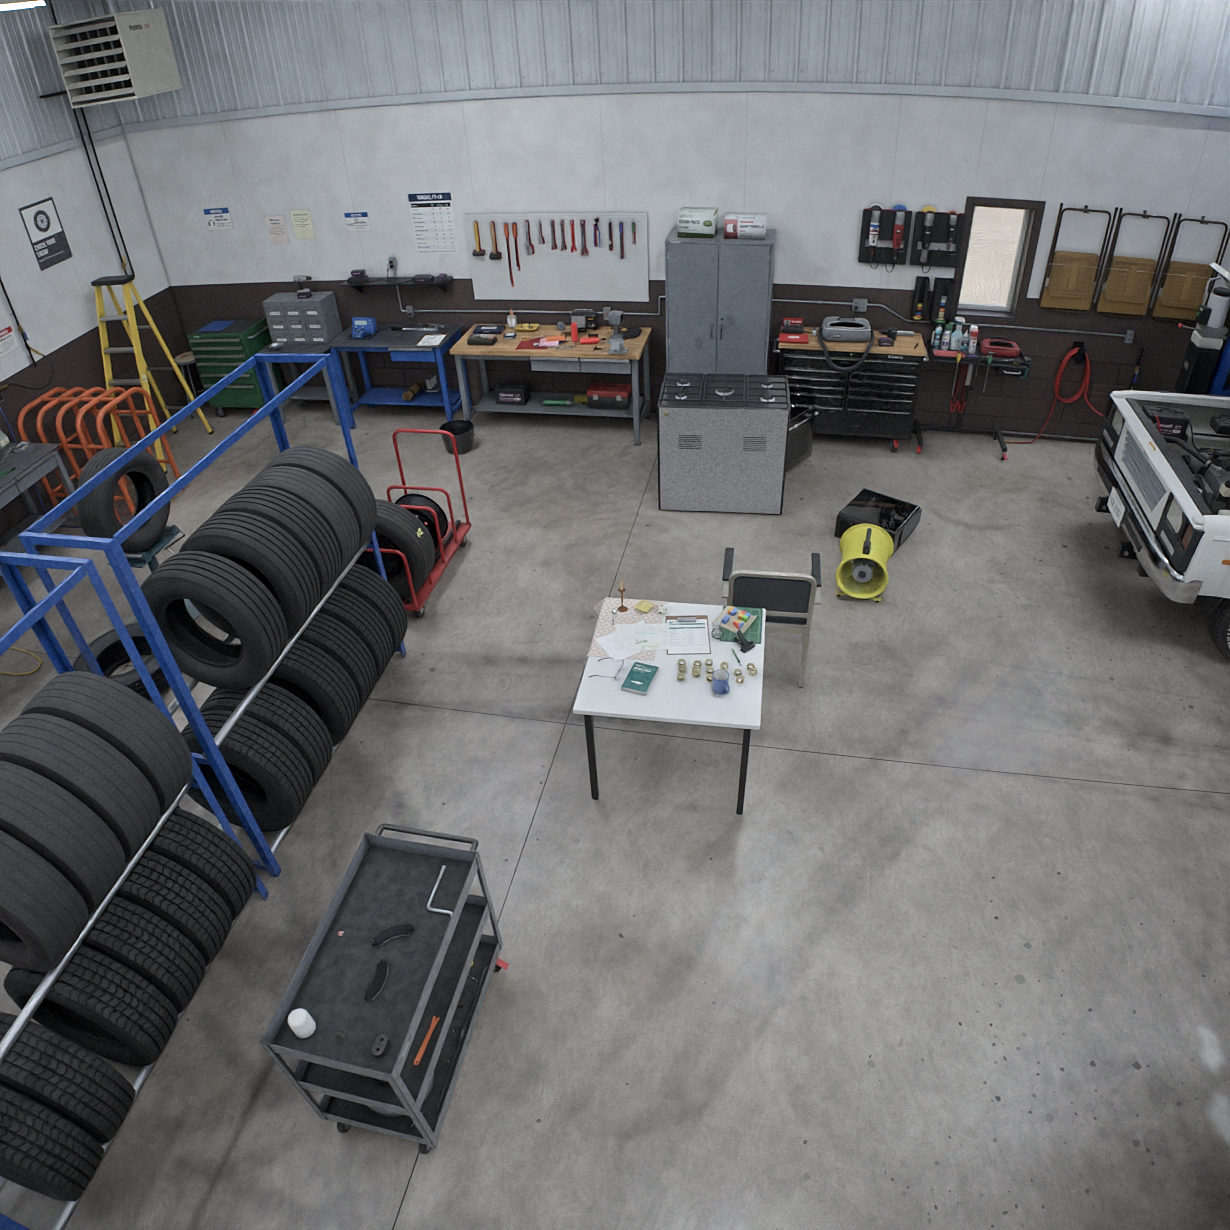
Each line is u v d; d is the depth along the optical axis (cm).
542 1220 293.4
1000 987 355.3
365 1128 309.7
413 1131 309.3
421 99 681.2
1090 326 684.5
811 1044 342.4
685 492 668.4
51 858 267.1
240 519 393.5
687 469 655.0
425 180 727.6
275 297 808.2
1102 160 602.4
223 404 865.4
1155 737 464.1
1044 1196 285.8
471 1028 338.9
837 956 373.9
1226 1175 281.7
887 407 718.2
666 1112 323.8
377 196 744.9
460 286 785.8
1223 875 388.3
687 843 428.7
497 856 427.7
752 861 417.8
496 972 376.6
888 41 586.0
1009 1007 347.6
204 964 346.3
